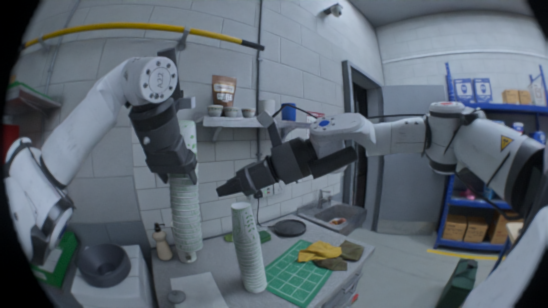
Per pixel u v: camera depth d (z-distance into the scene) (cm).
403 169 193.5
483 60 103.5
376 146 30.4
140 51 53.1
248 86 91.4
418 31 177.5
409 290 91.7
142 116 20.8
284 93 107.8
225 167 84.3
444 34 144.7
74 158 10.4
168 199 65.4
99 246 32.4
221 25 77.8
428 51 173.4
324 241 76.2
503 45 62.9
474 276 41.0
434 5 129.3
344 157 31.2
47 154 6.1
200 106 75.2
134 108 20.6
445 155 22.4
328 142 32.7
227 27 80.2
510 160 7.1
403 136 27.8
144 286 33.5
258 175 33.6
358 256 58.8
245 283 44.3
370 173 227.2
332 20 146.6
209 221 78.0
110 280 21.7
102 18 33.9
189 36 67.6
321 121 34.9
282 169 33.3
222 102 72.9
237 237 41.8
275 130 36.1
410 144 27.3
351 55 167.9
